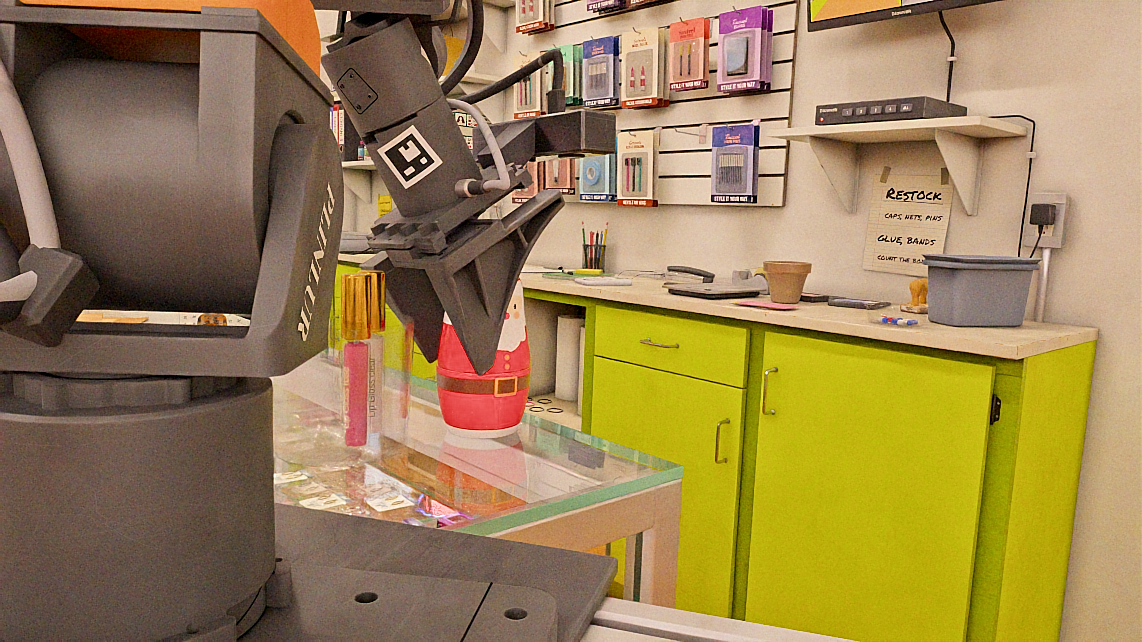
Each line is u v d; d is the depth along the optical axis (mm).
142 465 163
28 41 174
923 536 1536
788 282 1910
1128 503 1647
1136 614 1649
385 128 467
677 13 2429
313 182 190
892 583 1590
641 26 2543
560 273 2498
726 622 234
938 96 1882
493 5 3049
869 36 2000
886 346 1589
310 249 189
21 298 157
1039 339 1457
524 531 401
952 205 1874
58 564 161
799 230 2185
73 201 172
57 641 164
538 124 526
